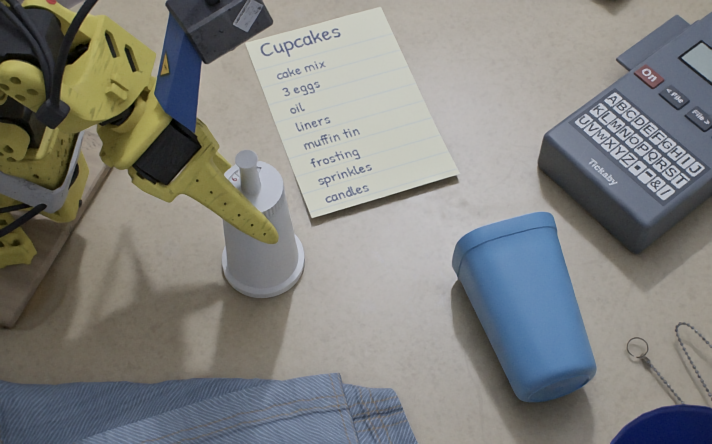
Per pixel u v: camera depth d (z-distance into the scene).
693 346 0.705
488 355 0.703
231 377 0.696
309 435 0.667
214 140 0.632
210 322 0.715
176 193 0.626
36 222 0.740
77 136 0.698
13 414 0.666
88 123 0.598
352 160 0.774
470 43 0.827
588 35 0.831
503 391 0.691
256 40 0.829
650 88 0.759
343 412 0.674
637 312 0.717
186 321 0.715
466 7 0.845
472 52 0.823
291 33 0.832
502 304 0.663
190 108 0.603
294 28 0.835
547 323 0.654
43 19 0.583
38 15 0.584
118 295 0.725
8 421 0.665
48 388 0.681
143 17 0.841
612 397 0.689
